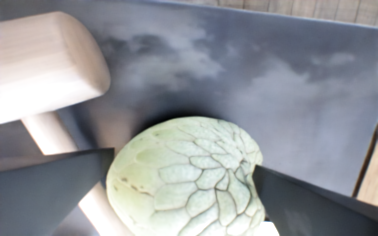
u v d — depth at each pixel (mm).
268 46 158
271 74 165
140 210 84
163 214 80
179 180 83
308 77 170
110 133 160
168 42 147
